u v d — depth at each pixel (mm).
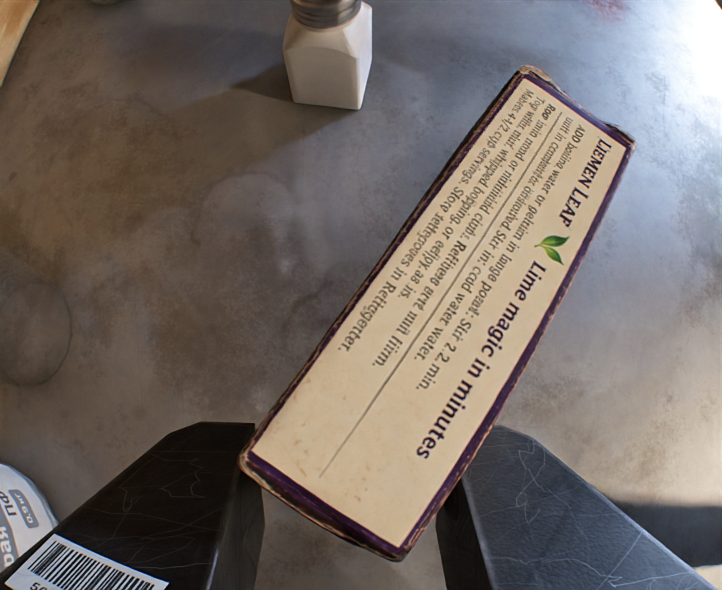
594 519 71
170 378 300
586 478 287
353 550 277
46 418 292
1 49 347
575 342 308
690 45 375
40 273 317
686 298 315
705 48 375
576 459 290
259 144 340
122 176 335
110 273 317
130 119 347
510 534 69
